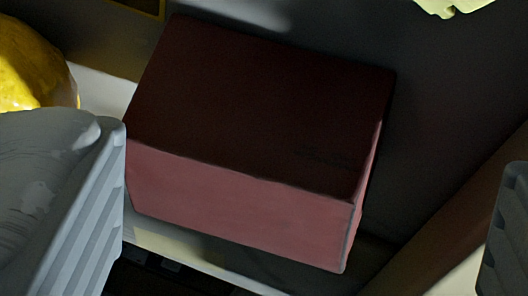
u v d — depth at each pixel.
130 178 0.269
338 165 0.246
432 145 0.293
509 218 0.078
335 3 0.249
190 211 0.275
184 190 0.264
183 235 0.424
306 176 0.244
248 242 0.281
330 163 0.246
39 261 0.058
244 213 0.264
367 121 0.254
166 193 0.270
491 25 0.236
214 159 0.246
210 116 0.254
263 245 0.279
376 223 0.351
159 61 0.264
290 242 0.271
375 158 0.287
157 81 0.260
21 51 0.286
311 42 0.267
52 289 0.059
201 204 0.268
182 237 0.427
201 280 2.093
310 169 0.245
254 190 0.251
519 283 0.074
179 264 2.011
